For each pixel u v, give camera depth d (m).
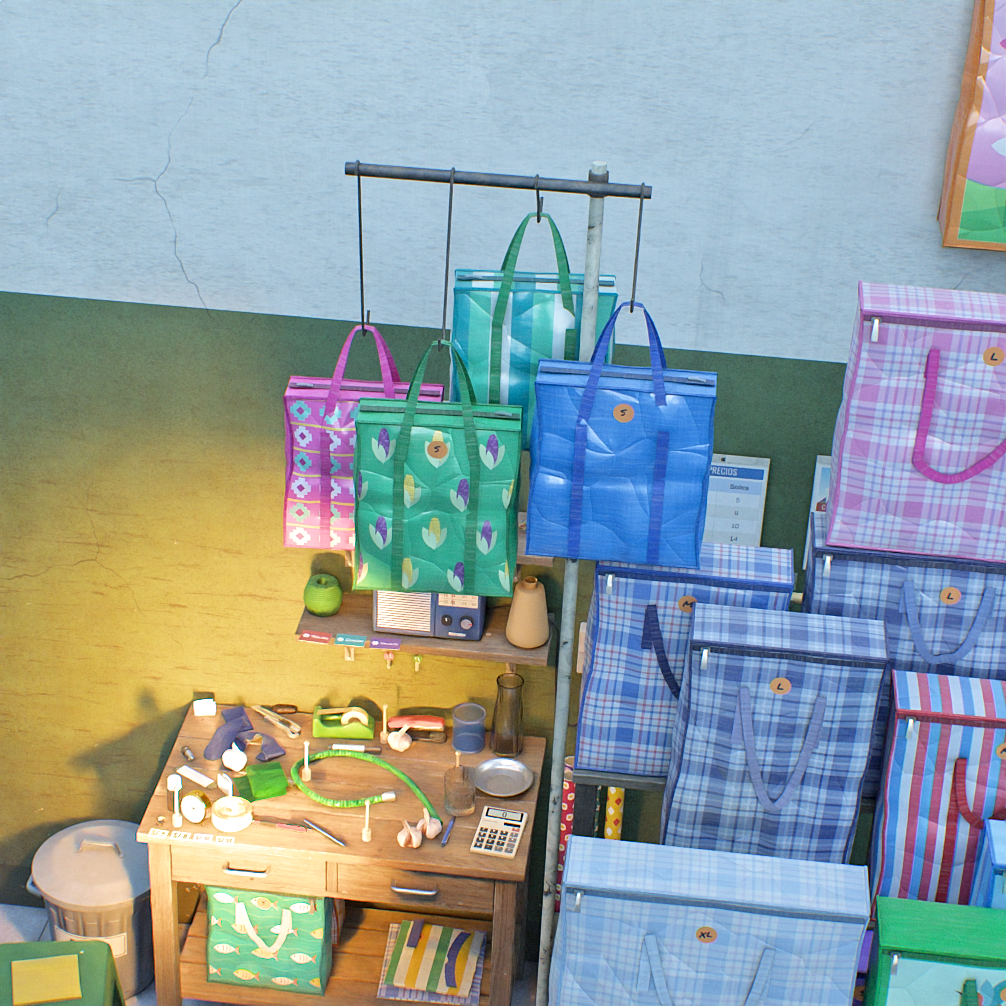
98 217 4.588
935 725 3.548
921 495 3.521
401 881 4.750
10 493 4.967
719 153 4.355
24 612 5.132
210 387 4.764
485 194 4.459
